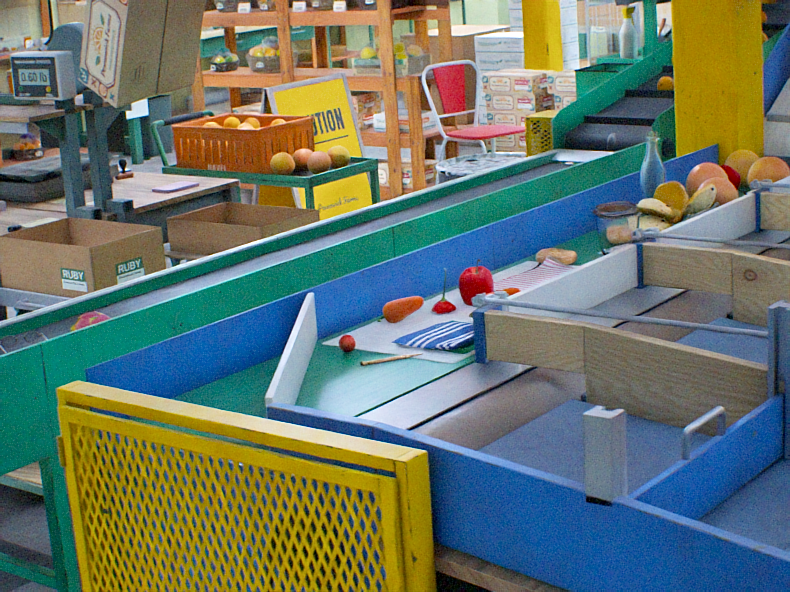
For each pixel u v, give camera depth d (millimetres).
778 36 6397
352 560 2155
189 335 2684
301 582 2229
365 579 2233
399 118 9259
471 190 5374
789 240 3572
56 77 4881
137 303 4144
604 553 1988
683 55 4203
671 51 6551
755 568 1855
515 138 9485
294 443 2182
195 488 2411
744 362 2443
